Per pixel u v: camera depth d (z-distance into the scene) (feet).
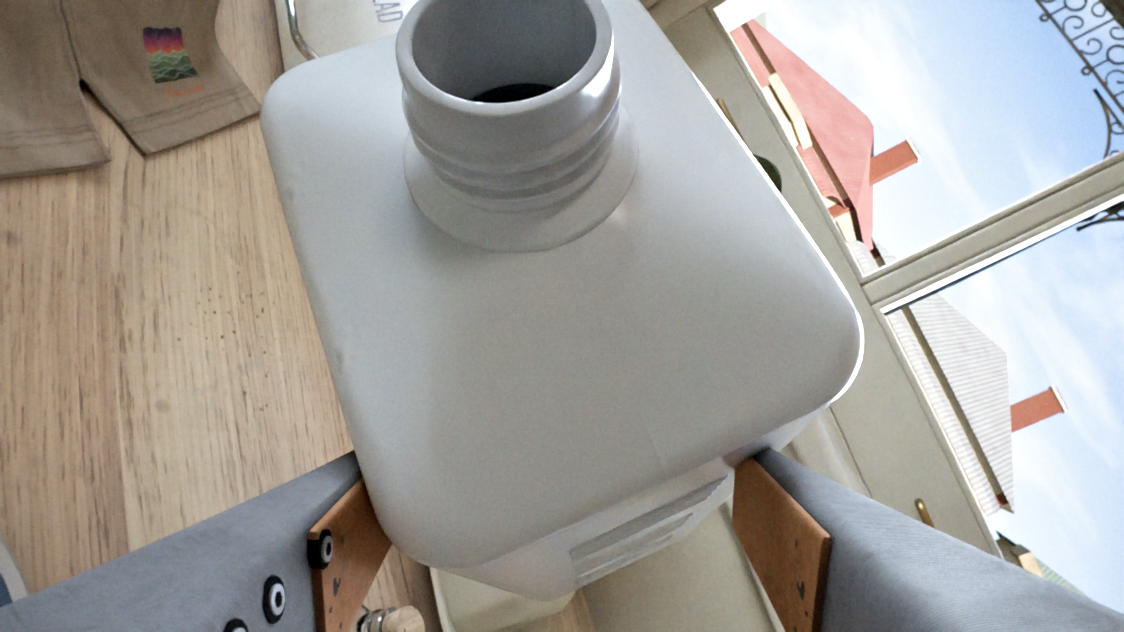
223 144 1.351
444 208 0.272
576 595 1.788
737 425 0.278
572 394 0.270
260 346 1.209
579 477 0.268
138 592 0.171
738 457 0.318
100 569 0.183
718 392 0.278
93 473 0.838
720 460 0.298
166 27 1.263
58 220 0.943
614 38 0.339
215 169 1.299
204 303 1.134
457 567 0.264
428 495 0.258
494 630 1.292
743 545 0.337
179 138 1.232
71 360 0.876
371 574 0.296
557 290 0.273
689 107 0.329
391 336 0.275
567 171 0.255
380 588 1.200
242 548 0.205
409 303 0.275
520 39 0.277
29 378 0.812
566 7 0.252
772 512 0.291
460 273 0.273
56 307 0.887
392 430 0.265
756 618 1.692
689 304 0.279
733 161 0.316
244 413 1.110
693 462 0.278
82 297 0.930
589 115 0.238
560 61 0.282
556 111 0.223
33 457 0.776
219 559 0.196
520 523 0.262
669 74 0.339
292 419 1.200
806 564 0.247
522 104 0.219
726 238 0.287
